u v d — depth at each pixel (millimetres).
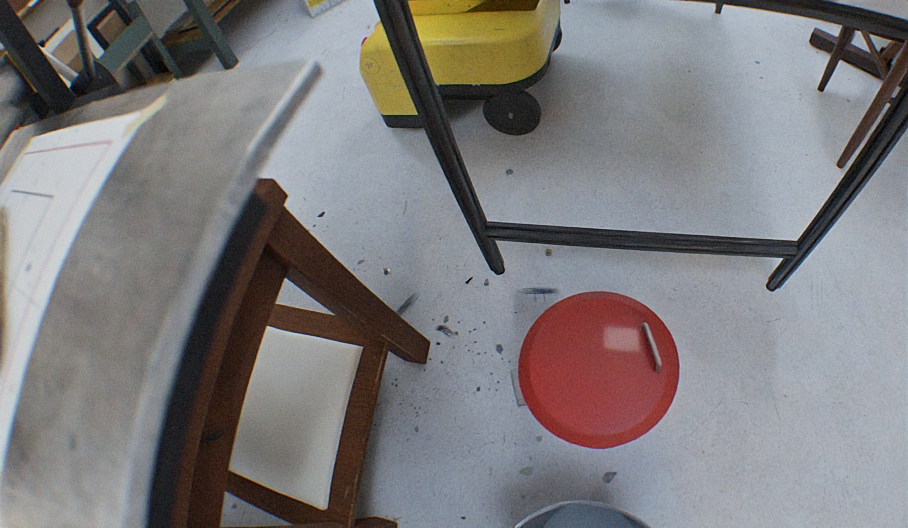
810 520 720
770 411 866
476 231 877
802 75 1555
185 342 111
